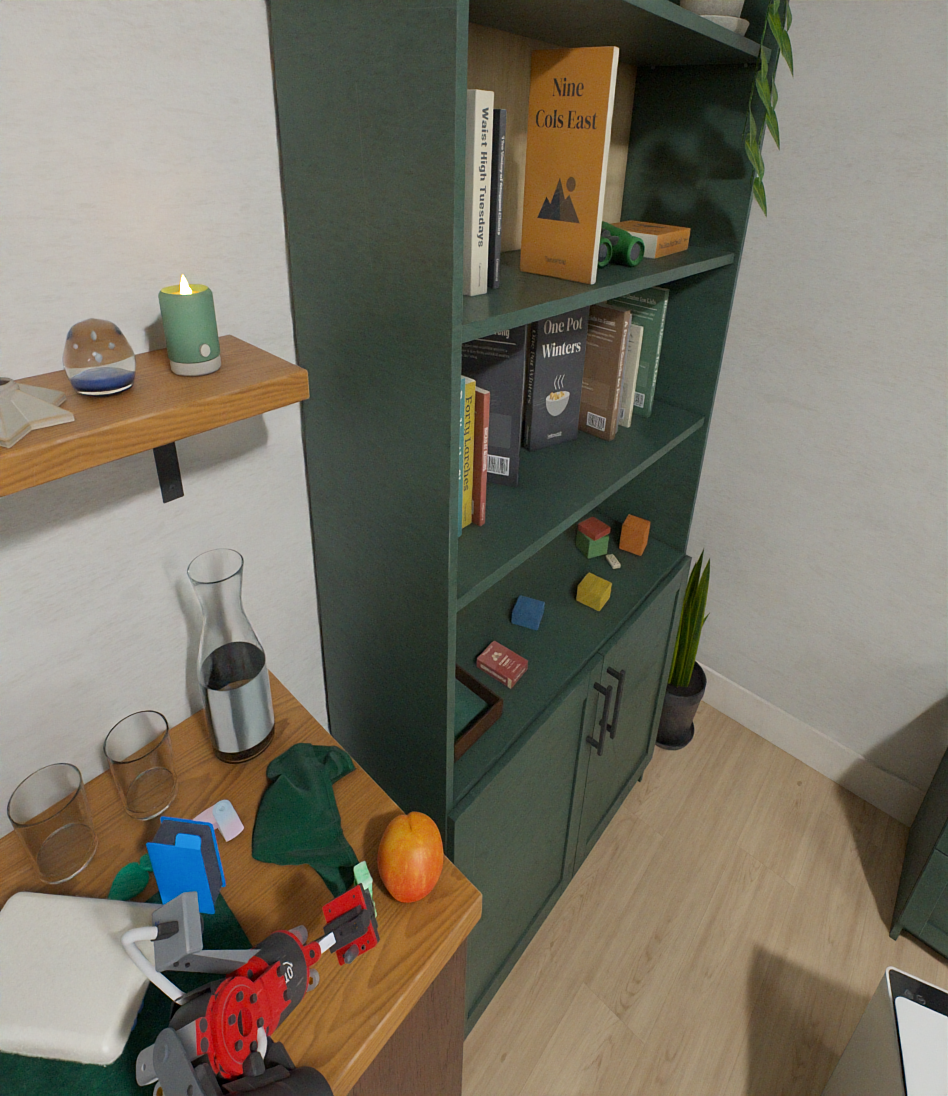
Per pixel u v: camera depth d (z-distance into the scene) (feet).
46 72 1.982
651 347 4.615
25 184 2.023
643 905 5.428
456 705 3.769
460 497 3.156
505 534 3.287
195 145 2.406
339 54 2.231
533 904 4.688
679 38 3.292
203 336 2.215
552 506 3.563
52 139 2.046
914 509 5.420
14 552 2.301
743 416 6.253
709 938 5.218
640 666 5.148
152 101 2.247
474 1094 4.283
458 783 3.340
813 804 6.352
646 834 5.999
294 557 3.396
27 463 1.709
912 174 4.799
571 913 5.345
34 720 2.528
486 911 3.961
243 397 2.183
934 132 4.636
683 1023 4.693
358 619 3.298
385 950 2.226
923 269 4.916
